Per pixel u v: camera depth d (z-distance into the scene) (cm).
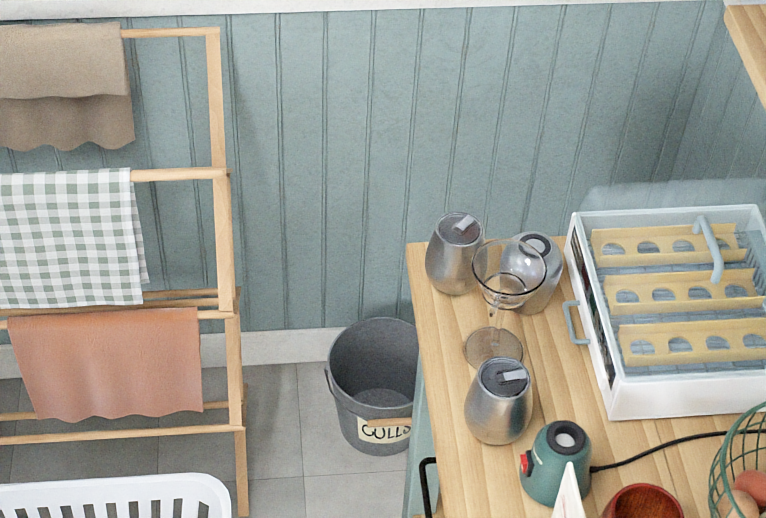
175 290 244.1
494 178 238.3
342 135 226.0
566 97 224.2
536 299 171.5
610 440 161.7
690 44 217.5
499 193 241.7
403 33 209.5
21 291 187.4
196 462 257.1
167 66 210.1
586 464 150.4
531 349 171.4
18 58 195.0
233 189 233.9
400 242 249.8
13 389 267.8
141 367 203.4
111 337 198.6
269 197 236.4
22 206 173.7
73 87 199.7
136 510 249.0
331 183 235.1
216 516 229.0
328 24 206.8
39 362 201.4
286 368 274.2
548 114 226.9
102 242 181.2
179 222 239.3
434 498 225.3
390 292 261.5
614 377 159.5
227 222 197.7
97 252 182.7
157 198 233.7
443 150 231.3
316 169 231.9
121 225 178.8
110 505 249.6
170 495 230.0
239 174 231.1
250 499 251.6
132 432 221.5
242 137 224.0
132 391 209.3
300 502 251.6
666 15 212.0
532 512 154.1
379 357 264.3
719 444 161.9
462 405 164.6
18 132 210.7
